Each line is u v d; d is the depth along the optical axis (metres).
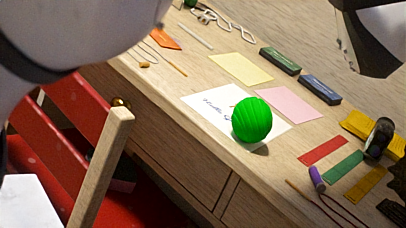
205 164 0.856
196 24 1.239
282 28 1.409
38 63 0.268
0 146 0.373
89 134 0.777
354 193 0.863
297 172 0.831
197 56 1.060
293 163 0.852
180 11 1.266
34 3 0.240
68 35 0.250
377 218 0.828
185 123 0.822
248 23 1.459
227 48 1.196
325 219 0.747
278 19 1.412
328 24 1.343
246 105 0.804
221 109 0.896
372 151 0.988
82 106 0.783
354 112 1.205
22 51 0.258
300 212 0.737
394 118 1.282
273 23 1.420
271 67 1.233
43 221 0.611
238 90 1.008
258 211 0.815
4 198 0.612
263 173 0.775
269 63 1.252
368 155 0.991
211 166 0.851
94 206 0.786
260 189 0.766
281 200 0.750
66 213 0.901
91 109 0.772
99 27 0.246
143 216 0.990
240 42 1.285
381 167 1.021
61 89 0.810
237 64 1.131
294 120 1.012
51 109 1.333
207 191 0.860
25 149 0.992
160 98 0.843
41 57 0.264
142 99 0.910
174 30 1.128
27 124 0.865
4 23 0.246
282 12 1.404
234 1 1.474
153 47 0.989
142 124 0.915
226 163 0.791
